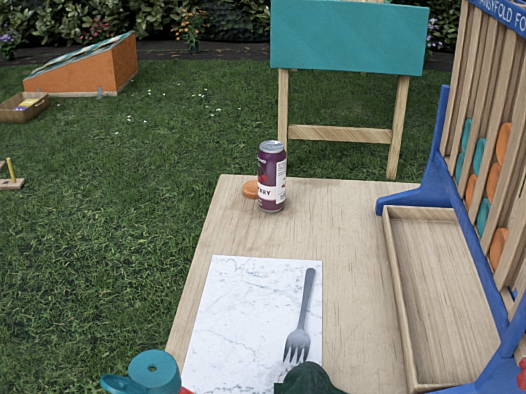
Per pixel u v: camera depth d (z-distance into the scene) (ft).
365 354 2.129
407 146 8.236
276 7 5.715
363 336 2.222
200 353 2.121
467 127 2.322
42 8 13.446
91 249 5.790
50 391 3.989
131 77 10.947
